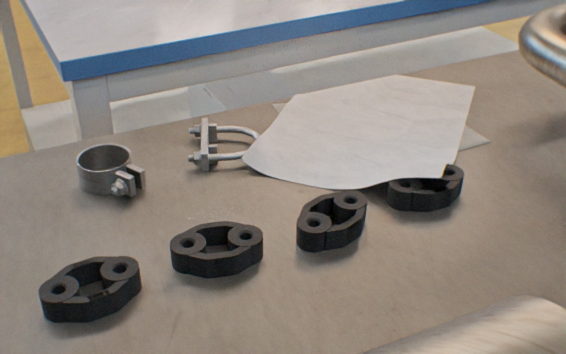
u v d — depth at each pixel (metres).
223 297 0.532
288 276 0.552
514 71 0.890
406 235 0.596
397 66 2.295
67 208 0.638
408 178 0.634
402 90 0.842
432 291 0.535
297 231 0.578
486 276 0.549
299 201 0.643
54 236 0.601
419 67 2.286
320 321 0.509
